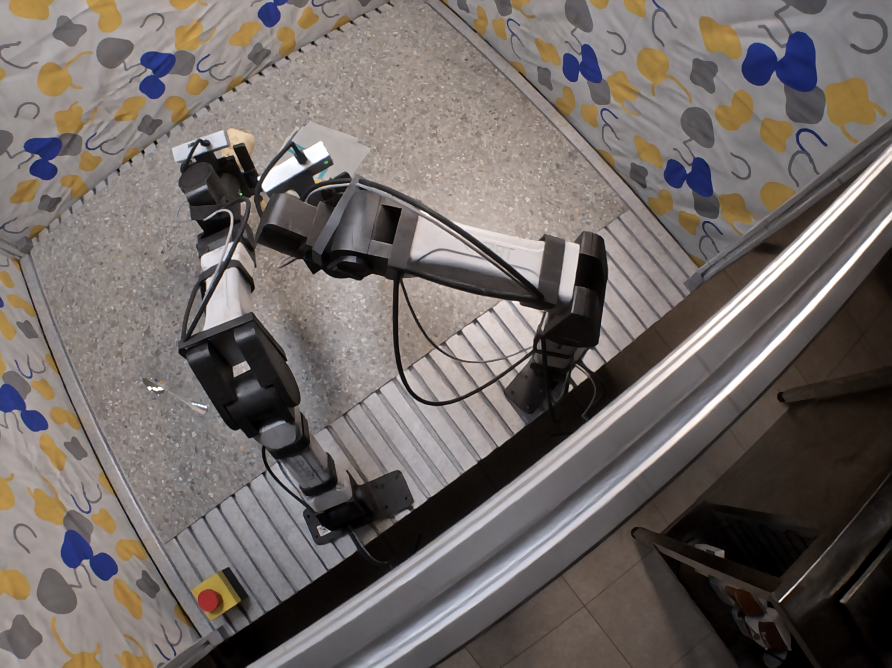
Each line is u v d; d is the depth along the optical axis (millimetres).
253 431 581
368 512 784
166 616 762
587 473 150
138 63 831
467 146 1019
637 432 152
